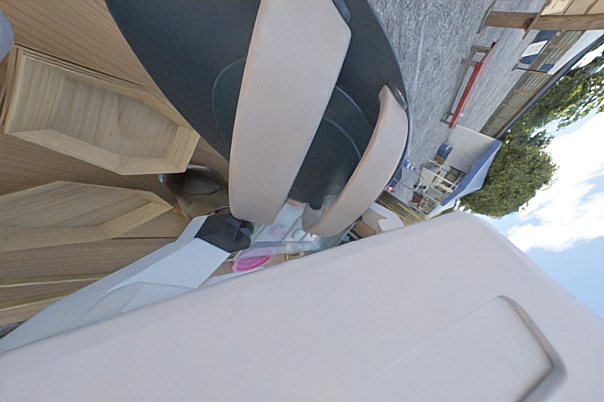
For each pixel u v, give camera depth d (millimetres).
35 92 164
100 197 234
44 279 247
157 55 56
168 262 54
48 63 158
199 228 63
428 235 59
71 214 231
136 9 50
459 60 2665
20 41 170
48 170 205
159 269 53
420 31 1531
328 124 63
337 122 63
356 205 61
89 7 175
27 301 253
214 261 67
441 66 2278
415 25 1439
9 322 268
